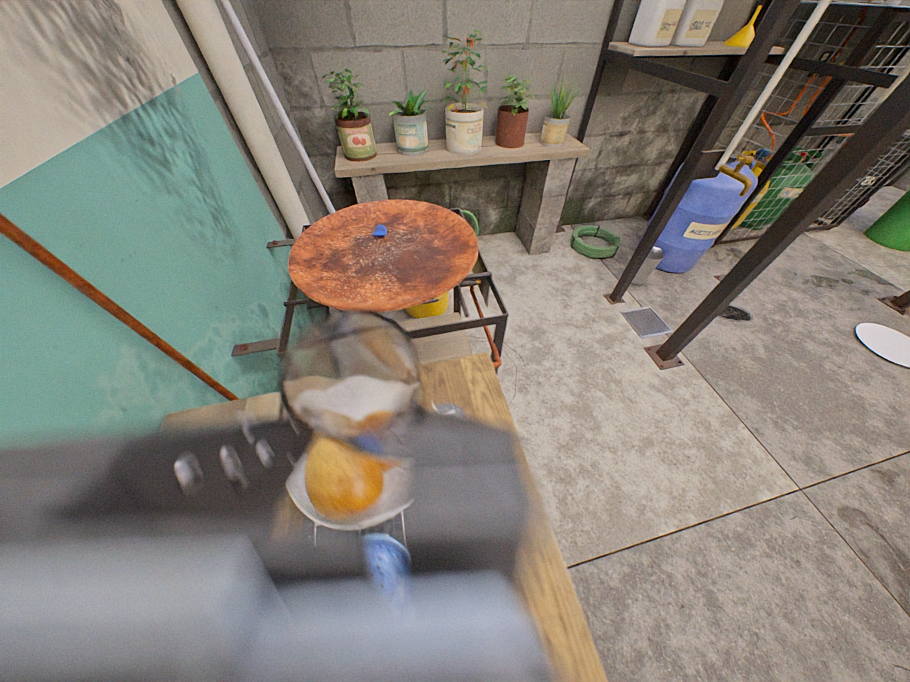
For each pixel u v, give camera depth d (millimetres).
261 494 101
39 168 325
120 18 470
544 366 1402
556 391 1317
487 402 438
